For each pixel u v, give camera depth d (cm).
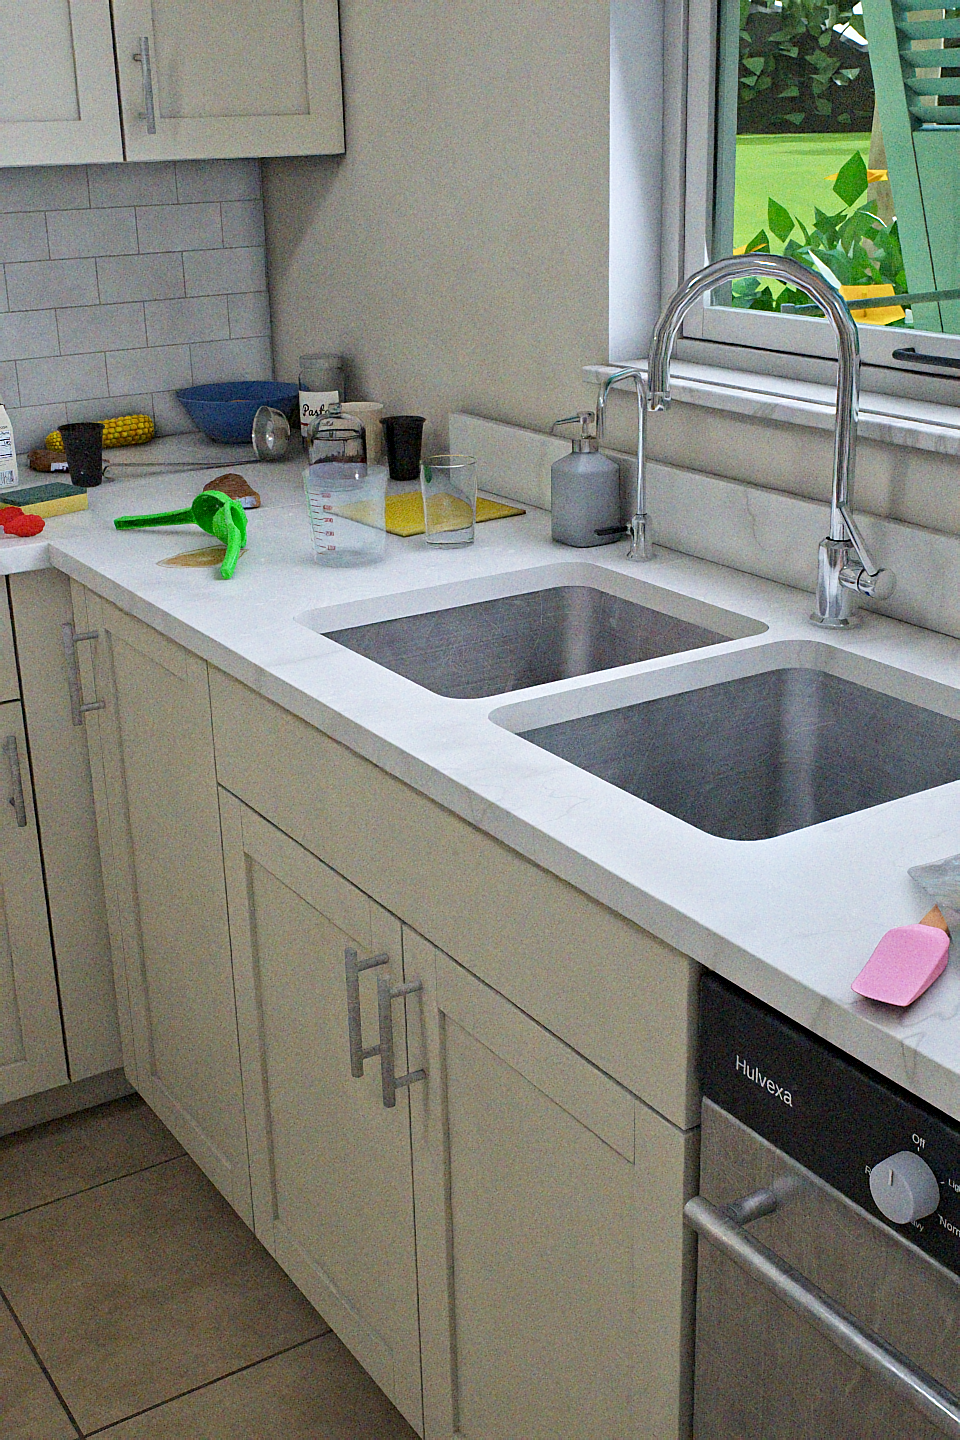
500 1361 159.2
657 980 121.6
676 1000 120.1
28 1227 230.5
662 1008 121.8
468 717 150.9
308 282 278.2
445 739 145.8
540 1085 139.8
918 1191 100.1
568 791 134.0
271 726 172.9
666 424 205.5
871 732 166.2
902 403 178.7
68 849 235.1
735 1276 122.2
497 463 235.9
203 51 242.8
